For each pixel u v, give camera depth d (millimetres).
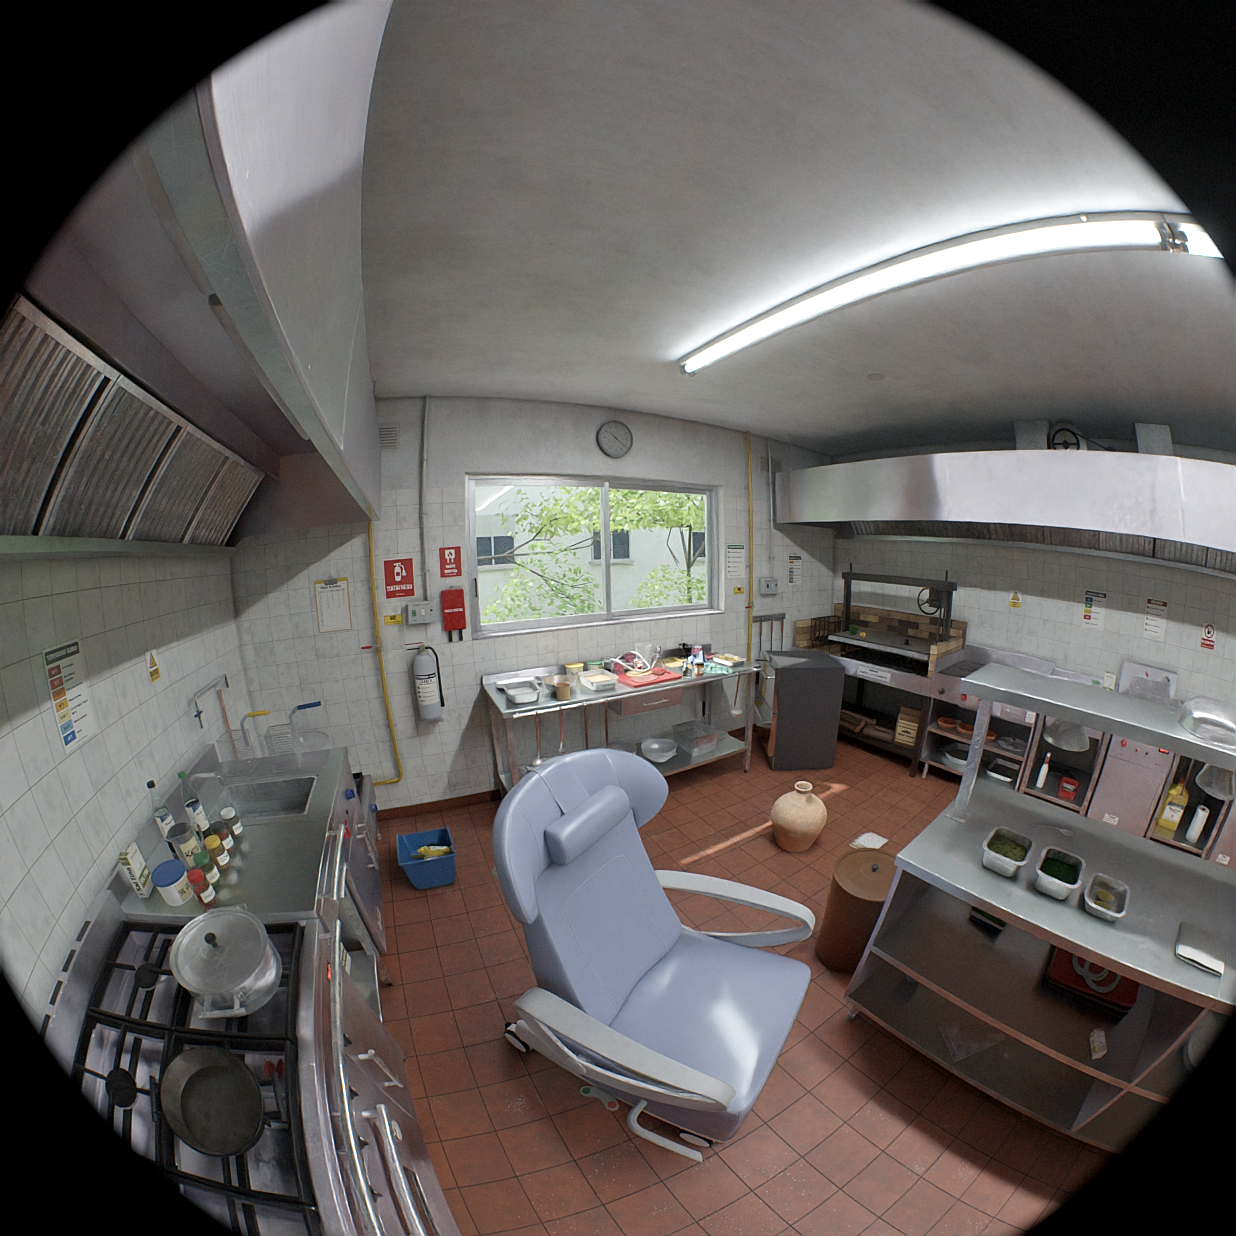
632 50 268
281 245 201
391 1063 773
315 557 2203
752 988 1025
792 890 2021
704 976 1107
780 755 3340
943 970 884
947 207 568
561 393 2590
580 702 2539
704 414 3099
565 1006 841
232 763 1421
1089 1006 444
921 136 344
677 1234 388
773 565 3958
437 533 2560
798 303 1339
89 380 275
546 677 2744
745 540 3745
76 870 341
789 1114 805
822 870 2143
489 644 2849
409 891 1989
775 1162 620
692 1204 503
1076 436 1610
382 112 319
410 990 1342
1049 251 463
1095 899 554
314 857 1001
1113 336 671
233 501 1471
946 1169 343
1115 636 1860
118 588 788
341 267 456
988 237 590
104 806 567
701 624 3658
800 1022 1208
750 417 3110
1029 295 779
